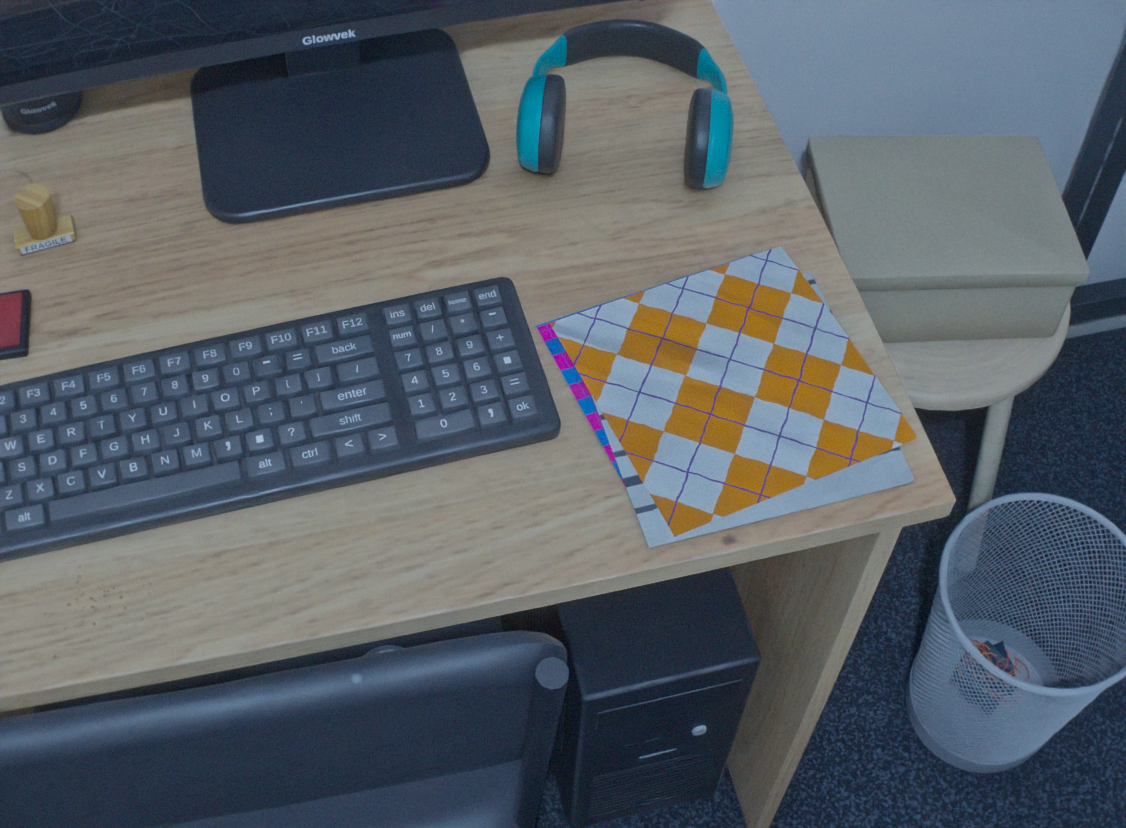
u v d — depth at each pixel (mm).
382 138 1143
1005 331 1417
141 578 924
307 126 1150
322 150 1134
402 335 1013
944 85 1550
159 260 1081
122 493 937
